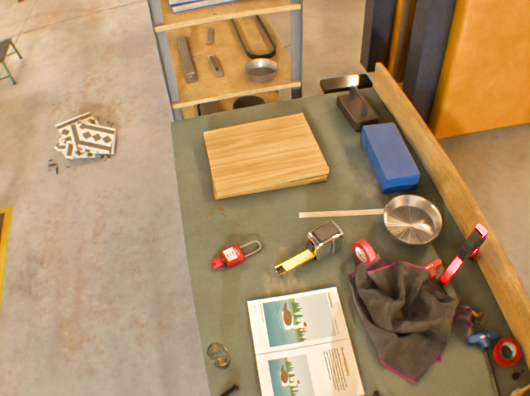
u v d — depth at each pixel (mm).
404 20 2262
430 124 2428
